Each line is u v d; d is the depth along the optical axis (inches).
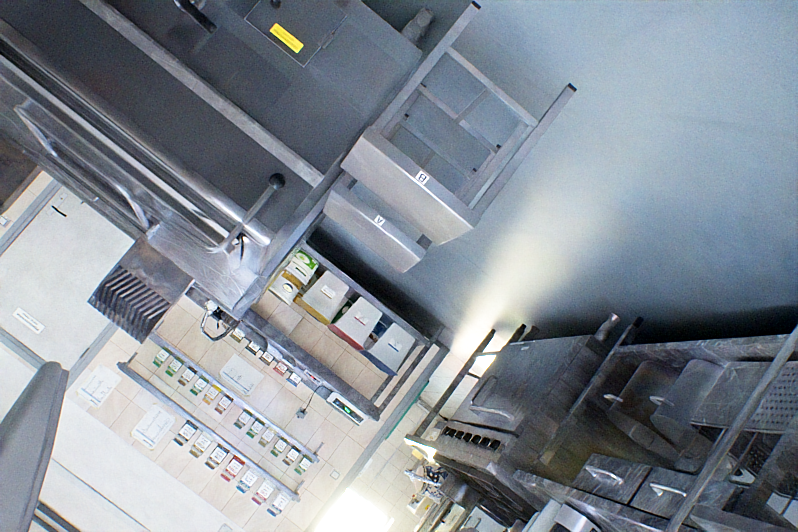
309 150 102.63
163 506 273.88
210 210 100.68
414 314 282.62
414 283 244.47
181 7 101.27
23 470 3.80
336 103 103.76
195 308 281.36
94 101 97.63
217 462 271.88
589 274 150.59
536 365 167.43
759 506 88.44
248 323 261.12
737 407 108.96
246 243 103.60
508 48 104.60
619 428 146.63
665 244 121.76
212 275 126.56
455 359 303.35
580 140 112.30
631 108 98.32
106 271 277.73
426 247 125.94
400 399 290.29
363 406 259.14
